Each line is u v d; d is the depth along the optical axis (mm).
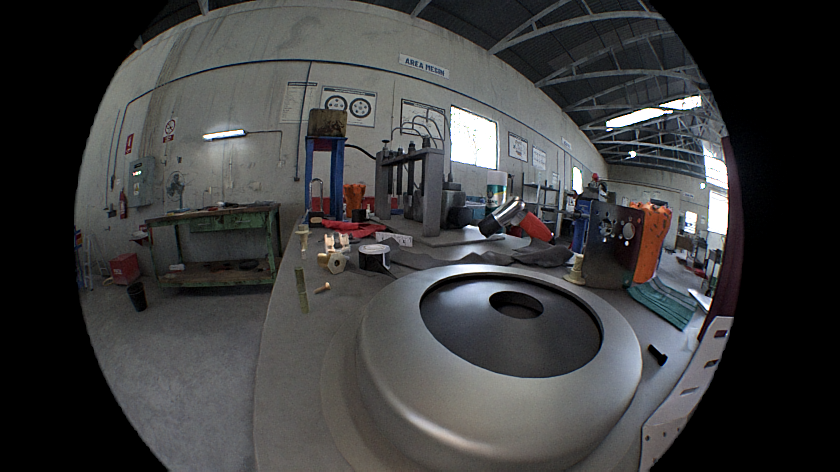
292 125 2009
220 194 1755
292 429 59
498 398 57
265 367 95
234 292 1587
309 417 70
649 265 178
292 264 283
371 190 2647
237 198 1878
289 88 1847
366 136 2460
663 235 153
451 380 69
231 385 631
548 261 302
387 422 63
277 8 1258
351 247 396
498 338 95
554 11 1476
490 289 150
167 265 1423
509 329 99
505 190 560
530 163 4130
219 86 1359
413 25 2256
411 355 85
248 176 1896
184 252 1575
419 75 2565
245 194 1920
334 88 2106
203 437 233
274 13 1282
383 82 2369
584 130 5806
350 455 52
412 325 107
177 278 1171
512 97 3536
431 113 2785
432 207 468
